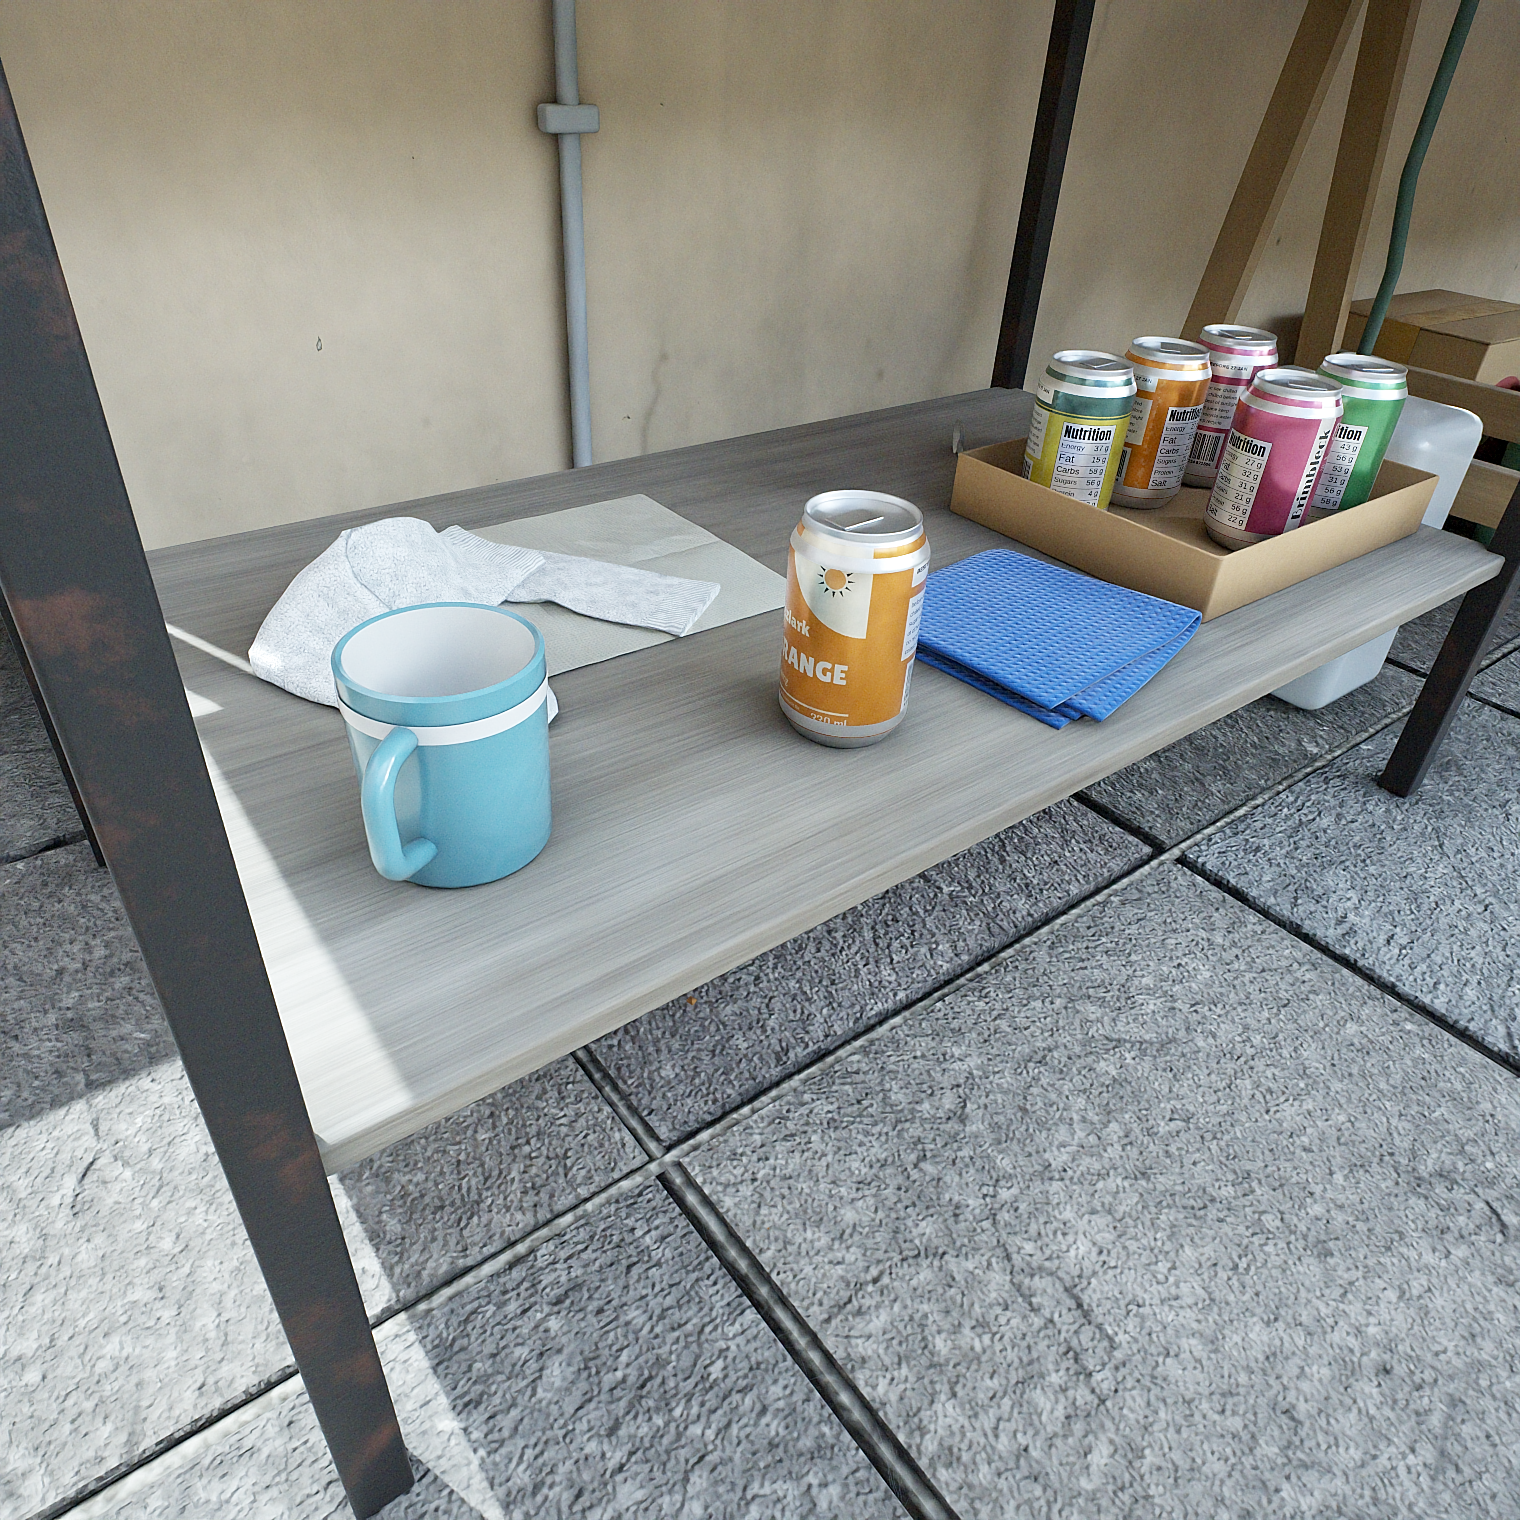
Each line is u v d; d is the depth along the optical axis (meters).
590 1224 0.552
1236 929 0.761
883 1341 0.510
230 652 0.586
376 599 0.568
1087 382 0.714
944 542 0.761
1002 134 1.049
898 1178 0.583
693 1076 0.633
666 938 0.420
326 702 0.542
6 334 0.183
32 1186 0.554
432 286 0.790
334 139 0.707
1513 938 0.768
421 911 0.426
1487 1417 0.495
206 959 0.266
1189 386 0.765
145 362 0.701
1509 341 1.314
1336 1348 0.518
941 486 0.855
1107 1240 0.559
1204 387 0.773
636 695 0.569
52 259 0.182
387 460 0.831
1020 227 1.029
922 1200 0.573
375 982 0.394
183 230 0.680
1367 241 1.557
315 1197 0.330
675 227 0.885
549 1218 0.557
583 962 0.407
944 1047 0.660
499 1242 0.543
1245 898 0.797
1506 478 0.972
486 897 0.435
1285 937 0.757
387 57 0.703
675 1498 0.452
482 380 0.847
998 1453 0.472
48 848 0.781
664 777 0.509
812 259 0.982
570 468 0.931
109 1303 0.507
